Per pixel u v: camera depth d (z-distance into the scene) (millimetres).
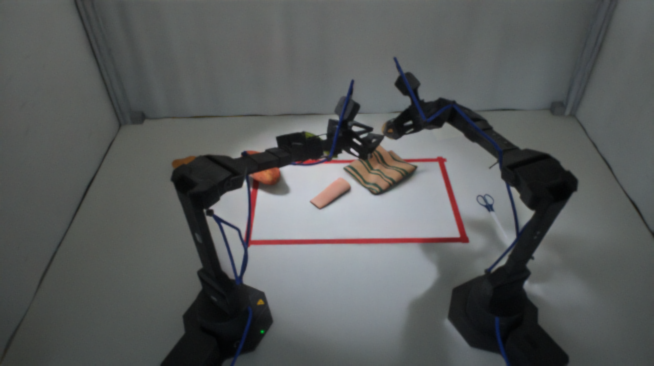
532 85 1746
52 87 1362
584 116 1721
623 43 1476
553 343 1064
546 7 1560
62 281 1282
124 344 1145
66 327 1181
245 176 955
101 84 1653
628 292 1219
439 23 1591
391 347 1126
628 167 1463
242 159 989
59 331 1173
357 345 1131
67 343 1149
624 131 1490
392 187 1521
